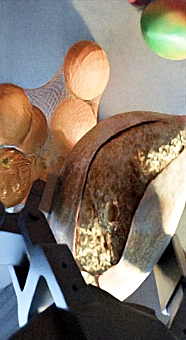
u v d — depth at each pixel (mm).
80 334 86
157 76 444
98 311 93
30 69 568
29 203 145
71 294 97
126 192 153
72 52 433
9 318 430
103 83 446
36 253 112
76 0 473
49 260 105
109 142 161
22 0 528
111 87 491
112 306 110
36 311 118
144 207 151
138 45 444
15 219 131
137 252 154
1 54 597
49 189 154
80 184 158
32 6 521
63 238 162
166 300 155
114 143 159
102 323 90
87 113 442
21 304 120
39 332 88
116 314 108
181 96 434
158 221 155
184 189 165
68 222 160
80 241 158
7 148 445
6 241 124
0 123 416
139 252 154
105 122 173
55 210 171
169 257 167
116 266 154
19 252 128
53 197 150
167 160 158
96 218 155
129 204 154
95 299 110
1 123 416
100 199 152
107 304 110
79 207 157
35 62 557
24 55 566
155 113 176
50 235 125
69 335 90
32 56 556
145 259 158
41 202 142
